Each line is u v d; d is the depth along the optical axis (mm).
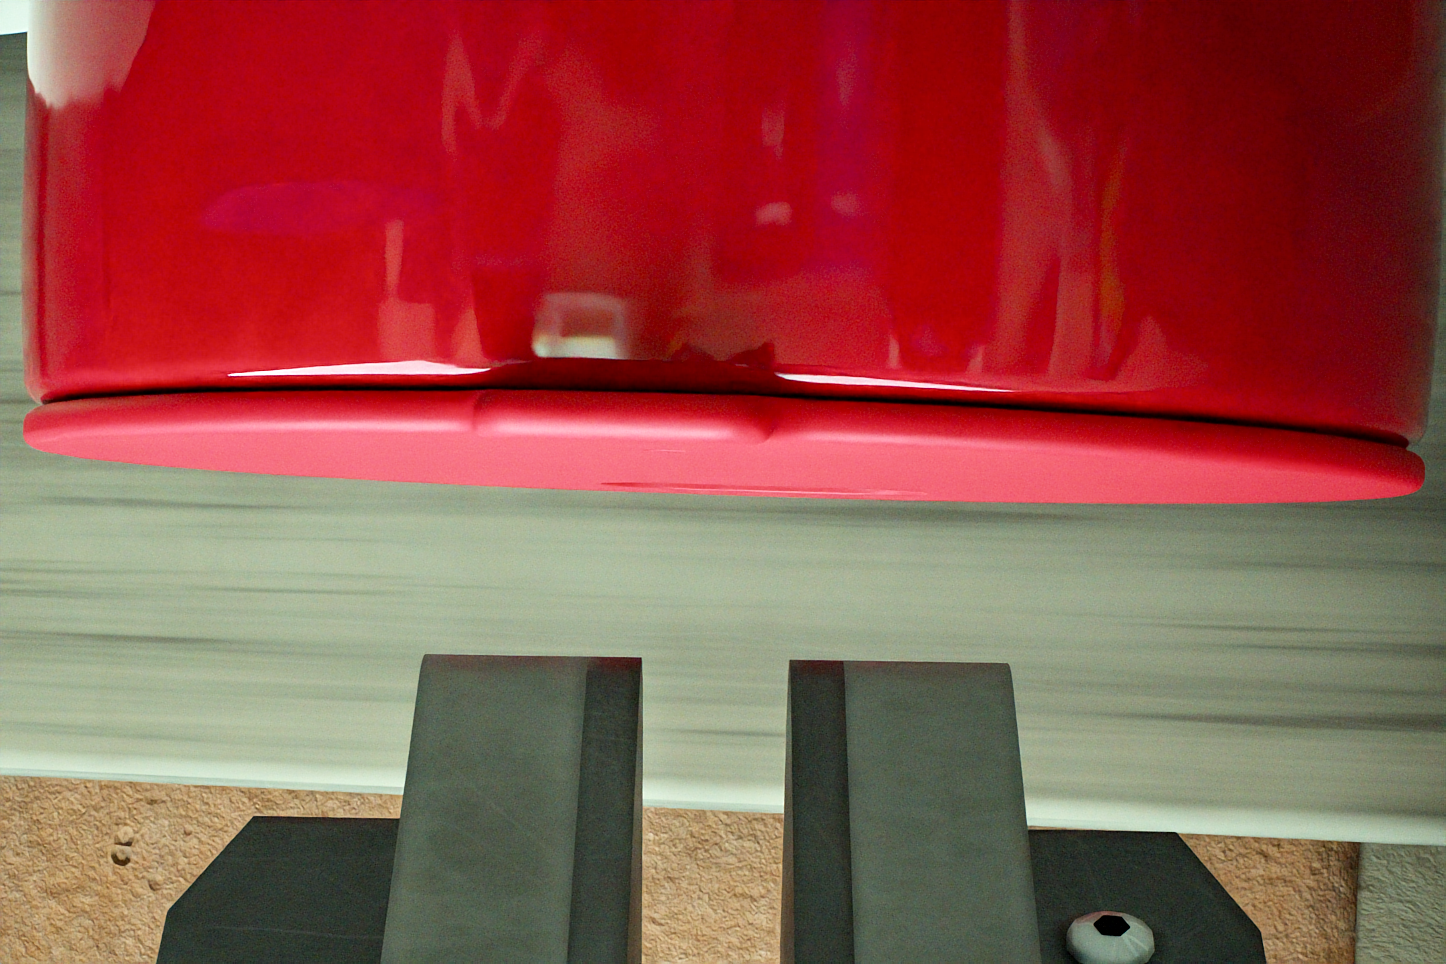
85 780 441
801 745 113
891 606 378
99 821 441
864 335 206
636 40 205
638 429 201
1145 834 116
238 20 215
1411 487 236
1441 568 361
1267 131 214
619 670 117
